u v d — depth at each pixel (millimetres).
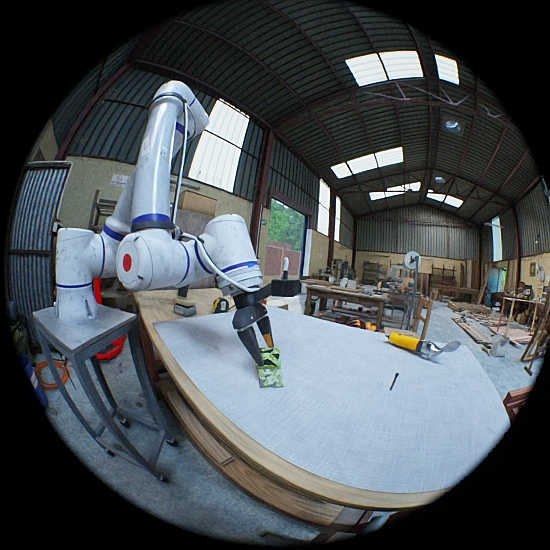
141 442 373
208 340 457
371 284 10656
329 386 301
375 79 1816
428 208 8139
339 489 67
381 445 127
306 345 504
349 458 118
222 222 344
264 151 3878
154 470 190
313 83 2320
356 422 190
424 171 5224
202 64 1393
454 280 7034
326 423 197
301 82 2310
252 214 3928
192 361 334
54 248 815
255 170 3933
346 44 972
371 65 1402
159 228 253
